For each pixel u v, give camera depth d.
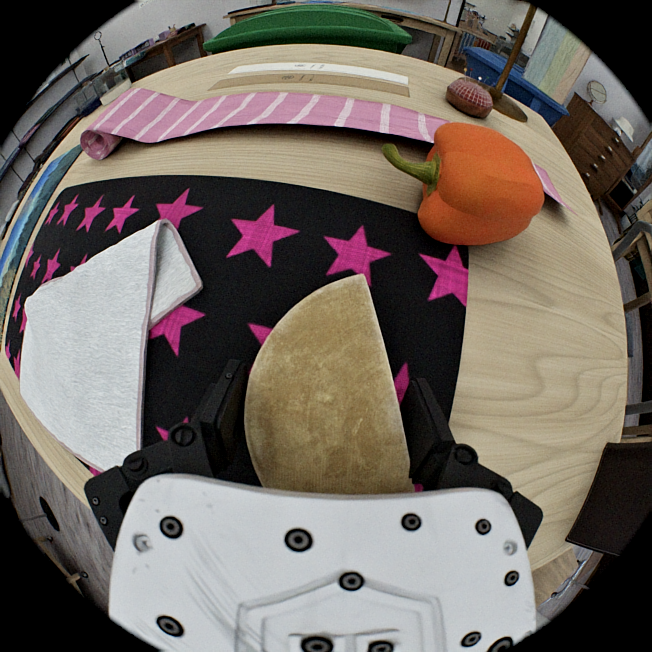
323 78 0.226
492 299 0.153
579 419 0.131
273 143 0.184
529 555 0.097
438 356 0.141
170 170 0.176
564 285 0.162
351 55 0.267
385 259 0.155
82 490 0.098
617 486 0.072
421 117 0.203
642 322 0.994
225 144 0.184
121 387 0.123
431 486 0.082
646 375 0.840
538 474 0.121
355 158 0.181
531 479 0.120
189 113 0.200
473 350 0.144
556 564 0.154
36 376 0.114
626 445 0.089
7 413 0.573
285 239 0.156
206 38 0.955
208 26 0.813
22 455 0.519
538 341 0.147
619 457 0.091
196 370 0.133
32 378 0.112
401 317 0.146
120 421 0.117
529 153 0.214
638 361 0.922
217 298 0.145
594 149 0.839
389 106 0.205
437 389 0.136
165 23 0.567
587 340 0.150
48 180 0.190
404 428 0.112
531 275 0.161
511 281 0.158
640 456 0.060
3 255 0.149
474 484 0.070
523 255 0.166
